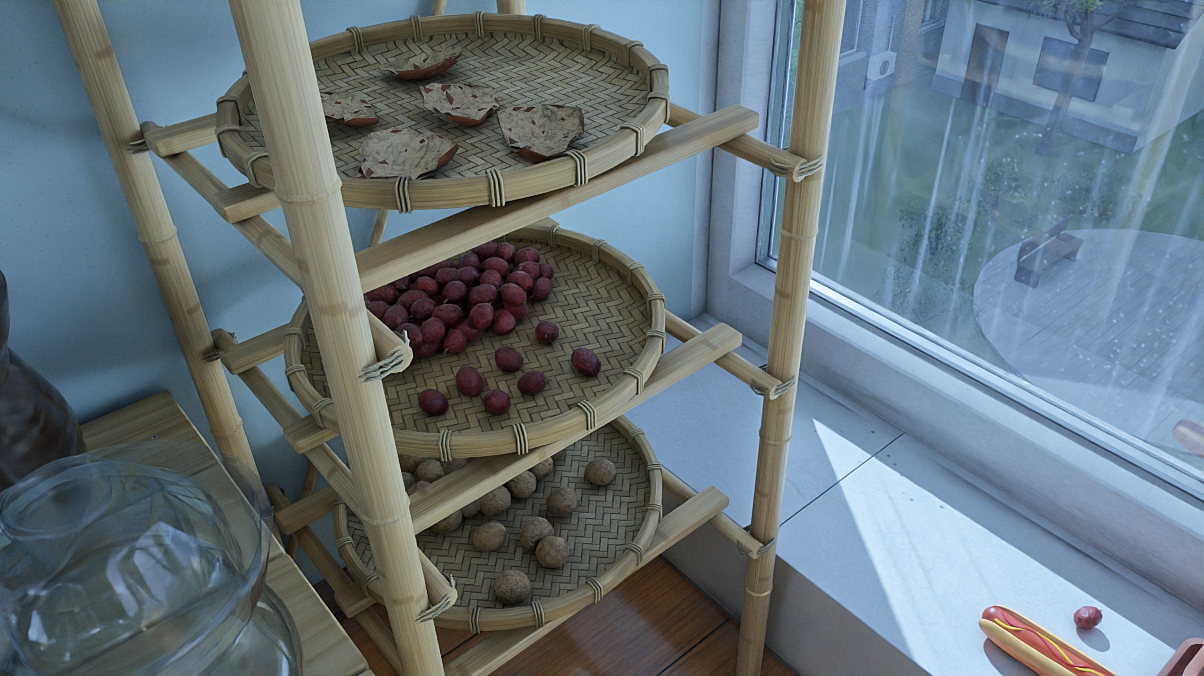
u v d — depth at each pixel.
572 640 1.220
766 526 0.973
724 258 1.404
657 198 1.299
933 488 1.177
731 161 1.307
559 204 0.649
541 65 0.831
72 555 0.758
